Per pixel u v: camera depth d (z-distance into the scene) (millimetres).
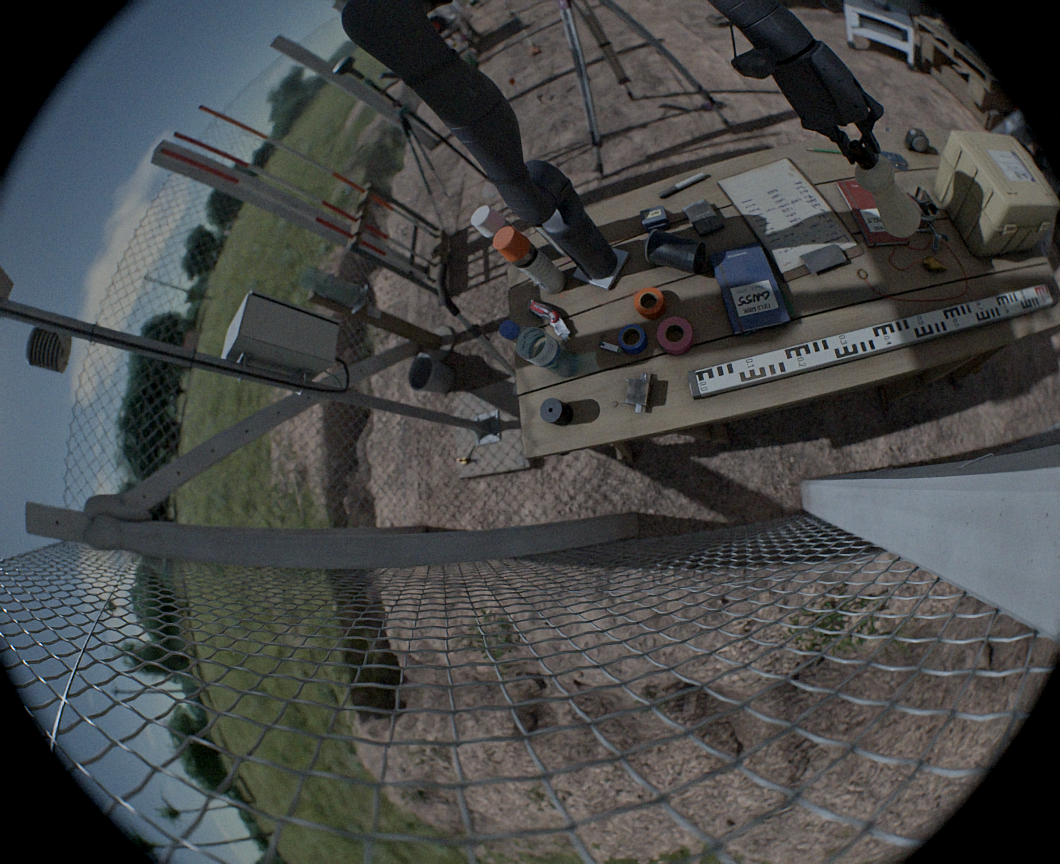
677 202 722
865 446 948
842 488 571
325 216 1798
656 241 660
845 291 493
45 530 346
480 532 1183
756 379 568
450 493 2017
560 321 836
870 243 444
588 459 1594
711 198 674
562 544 1275
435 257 2292
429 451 2168
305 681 246
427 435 2200
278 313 874
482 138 384
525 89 2437
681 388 671
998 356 535
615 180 1742
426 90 293
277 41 1234
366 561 1010
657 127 1629
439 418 1559
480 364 2047
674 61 1028
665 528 1354
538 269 773
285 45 1315
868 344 445
